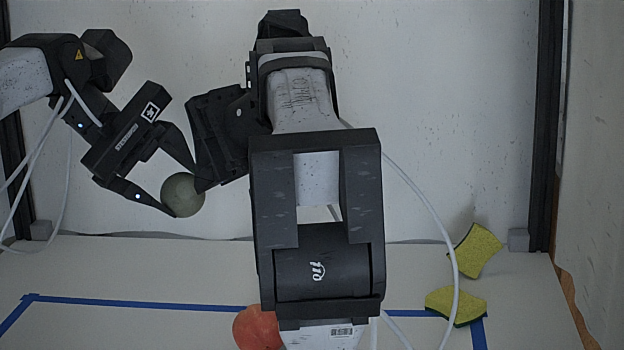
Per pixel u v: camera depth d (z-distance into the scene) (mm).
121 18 1453
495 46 1374
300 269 517
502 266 1398
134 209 1593
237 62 1448
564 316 1207
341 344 553
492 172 1452
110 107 886
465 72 1396
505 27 1361
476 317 1203
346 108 1460
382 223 520
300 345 548
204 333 1199
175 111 1497
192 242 1548
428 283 1345
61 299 1311
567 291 1959
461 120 1427
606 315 1082
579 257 1239
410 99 1437
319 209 1529
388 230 1517
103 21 1456
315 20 1406
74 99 850
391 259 1447
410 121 1451
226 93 859
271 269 514
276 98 606
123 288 1353
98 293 1335
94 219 1588
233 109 826
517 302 1262
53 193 1599
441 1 1370
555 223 1924
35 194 1597
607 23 1057
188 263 1452
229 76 1455
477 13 1358
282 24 773
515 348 1124
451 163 1461
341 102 1459
